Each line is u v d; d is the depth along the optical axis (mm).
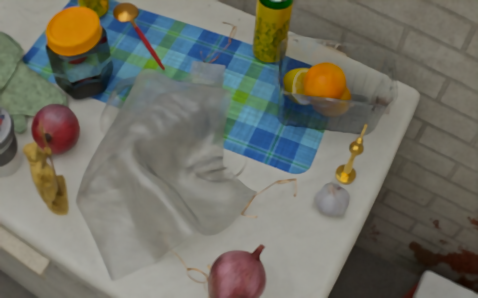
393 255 1638
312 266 776
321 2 1042
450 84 1024
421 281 1274
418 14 942
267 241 793
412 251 1564
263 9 866
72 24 818
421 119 1141
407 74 1067
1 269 1528
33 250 787
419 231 1466
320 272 771
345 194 801
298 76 887
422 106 1111
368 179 857
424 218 1408
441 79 1028
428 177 1273
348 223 815
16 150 800
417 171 1279
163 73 946
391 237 1565
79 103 906
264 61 962
